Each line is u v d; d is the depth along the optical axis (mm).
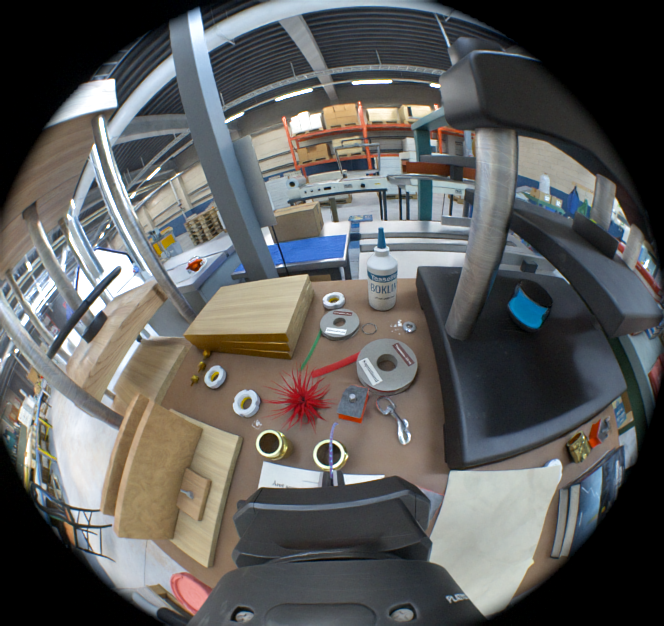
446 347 233
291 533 51
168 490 154
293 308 372
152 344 686
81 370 236
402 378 272
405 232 886
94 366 239
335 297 453
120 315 373
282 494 85
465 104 51
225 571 88
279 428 271
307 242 965
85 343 355
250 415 283
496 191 95
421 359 307
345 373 321
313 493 86
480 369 194
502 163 73
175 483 172
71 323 205
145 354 646
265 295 430
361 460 218
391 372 283
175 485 170
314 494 85
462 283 187
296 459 232
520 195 1314
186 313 507
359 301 441
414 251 726
